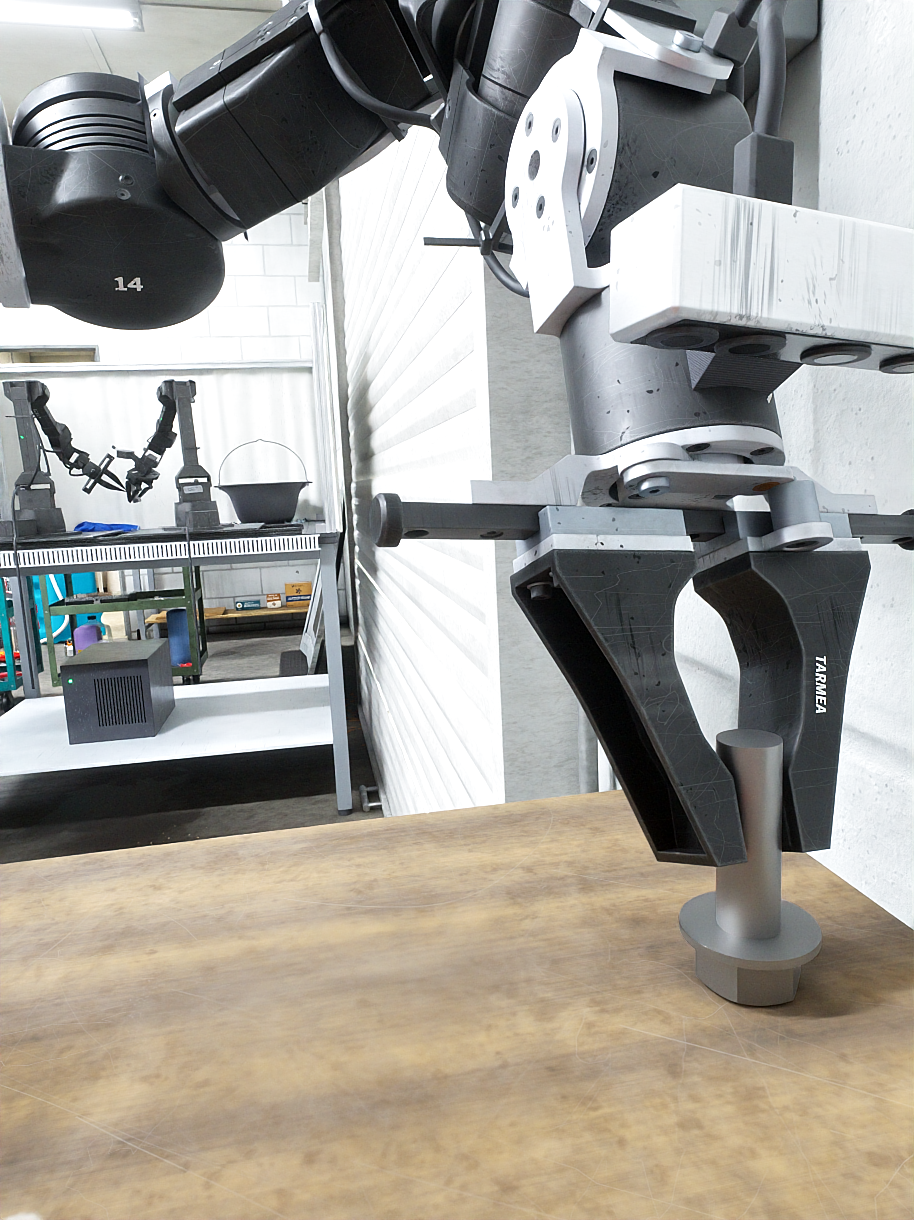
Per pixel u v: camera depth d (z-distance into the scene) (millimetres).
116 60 4627
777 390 468
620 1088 183
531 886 275
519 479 811
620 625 201
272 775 2995
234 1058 199
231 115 397
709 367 202
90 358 8345
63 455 2662
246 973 233
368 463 2718
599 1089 183
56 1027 214
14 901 282
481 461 844
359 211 2614
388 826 329
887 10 367
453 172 312
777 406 469
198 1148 172
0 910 277
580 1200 156
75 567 2354
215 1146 173
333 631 2506
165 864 305
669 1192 157
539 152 237
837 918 248
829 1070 186
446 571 1285
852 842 432
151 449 2778
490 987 222
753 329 172
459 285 1075
